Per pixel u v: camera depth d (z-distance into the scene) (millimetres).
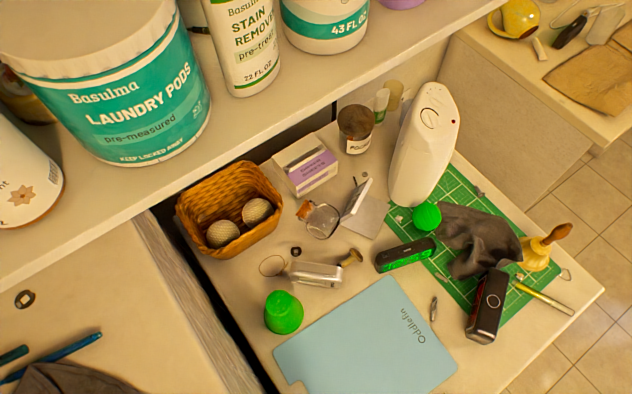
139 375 460
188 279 744
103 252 530
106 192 413
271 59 457
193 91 404
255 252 880
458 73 1447
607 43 1282
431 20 538
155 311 494
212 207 918
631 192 2074
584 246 1933
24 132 450
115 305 497
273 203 879
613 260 1900
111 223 407
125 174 424
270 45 441
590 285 846
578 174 2126
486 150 1545
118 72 320
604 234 1963
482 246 869
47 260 389
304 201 851
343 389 748
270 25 425
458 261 839
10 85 419
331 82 485
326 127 1043
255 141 455
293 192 942
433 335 794
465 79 1434
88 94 327
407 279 852
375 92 1346
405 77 1398
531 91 1230
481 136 1526
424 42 525
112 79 322
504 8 1257
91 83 318
